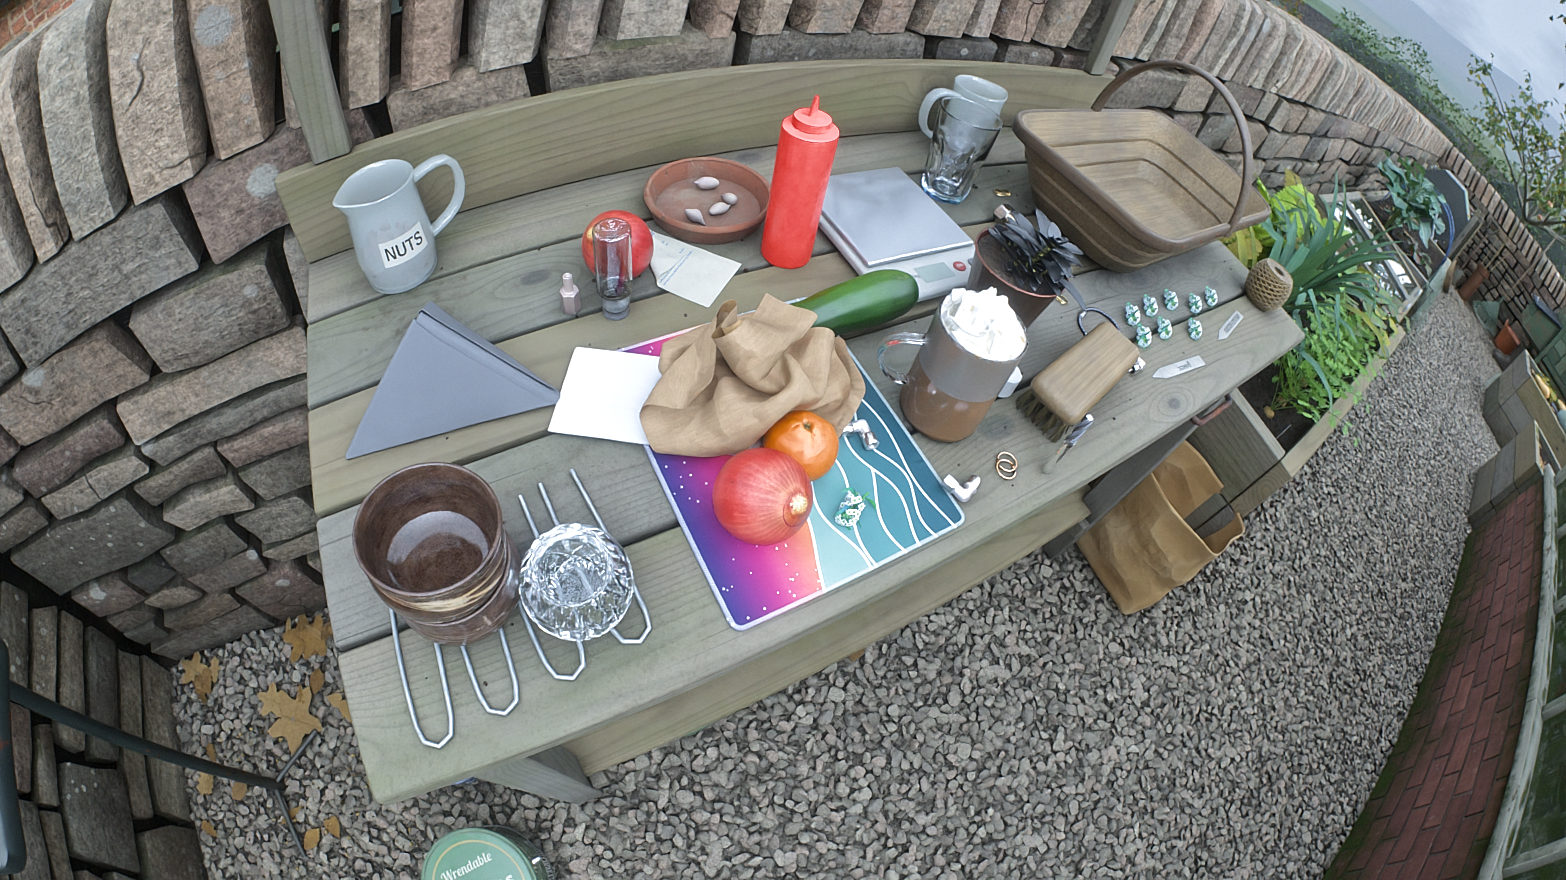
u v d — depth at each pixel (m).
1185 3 0.913
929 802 1.159
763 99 0.728
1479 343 3.467
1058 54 0.941
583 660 0.411
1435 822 0.800
